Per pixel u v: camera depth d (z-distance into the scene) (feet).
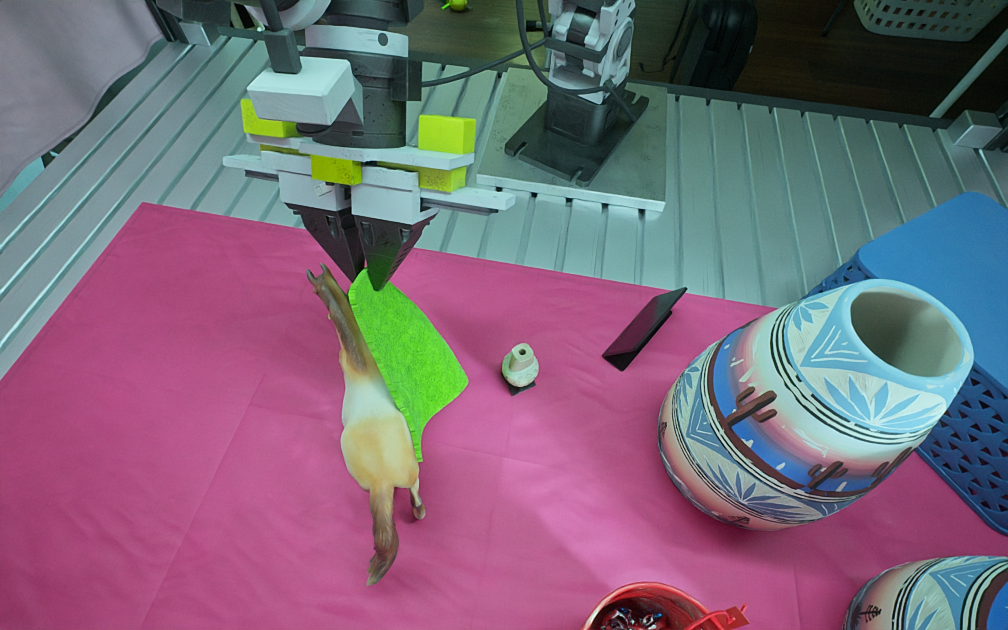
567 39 1.839
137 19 2.626
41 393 1.641
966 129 2.311
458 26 8.043
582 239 2.031
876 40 7.978
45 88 2.180
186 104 2.469
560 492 1.494
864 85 7.318
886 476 1.010
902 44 7.925
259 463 1.528
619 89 2.084
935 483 1.522
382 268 1.103
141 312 1.814
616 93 1.974
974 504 1.467
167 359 1.714
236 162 1.104
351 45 0.872
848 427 0.891
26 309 1.818
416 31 7.947
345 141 0.936
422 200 1.009
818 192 2.249
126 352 1.726
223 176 2.201
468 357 1.733
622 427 1.604
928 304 0.896
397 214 0.983
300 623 1.307
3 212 2.070
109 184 2.165
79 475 1.502
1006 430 1.326
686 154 2.318
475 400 1.648
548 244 2.015
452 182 0.959
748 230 2.069
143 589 1.344
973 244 1.554
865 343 1.130
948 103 4.643
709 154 2.378
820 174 2.260
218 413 1.612
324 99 0.711
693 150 2.333
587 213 2.109
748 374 1.036
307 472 1.516
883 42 7.949
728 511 1.228
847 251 2.015
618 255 1.989
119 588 1.345
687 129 2.415
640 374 1.706
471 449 1.560
